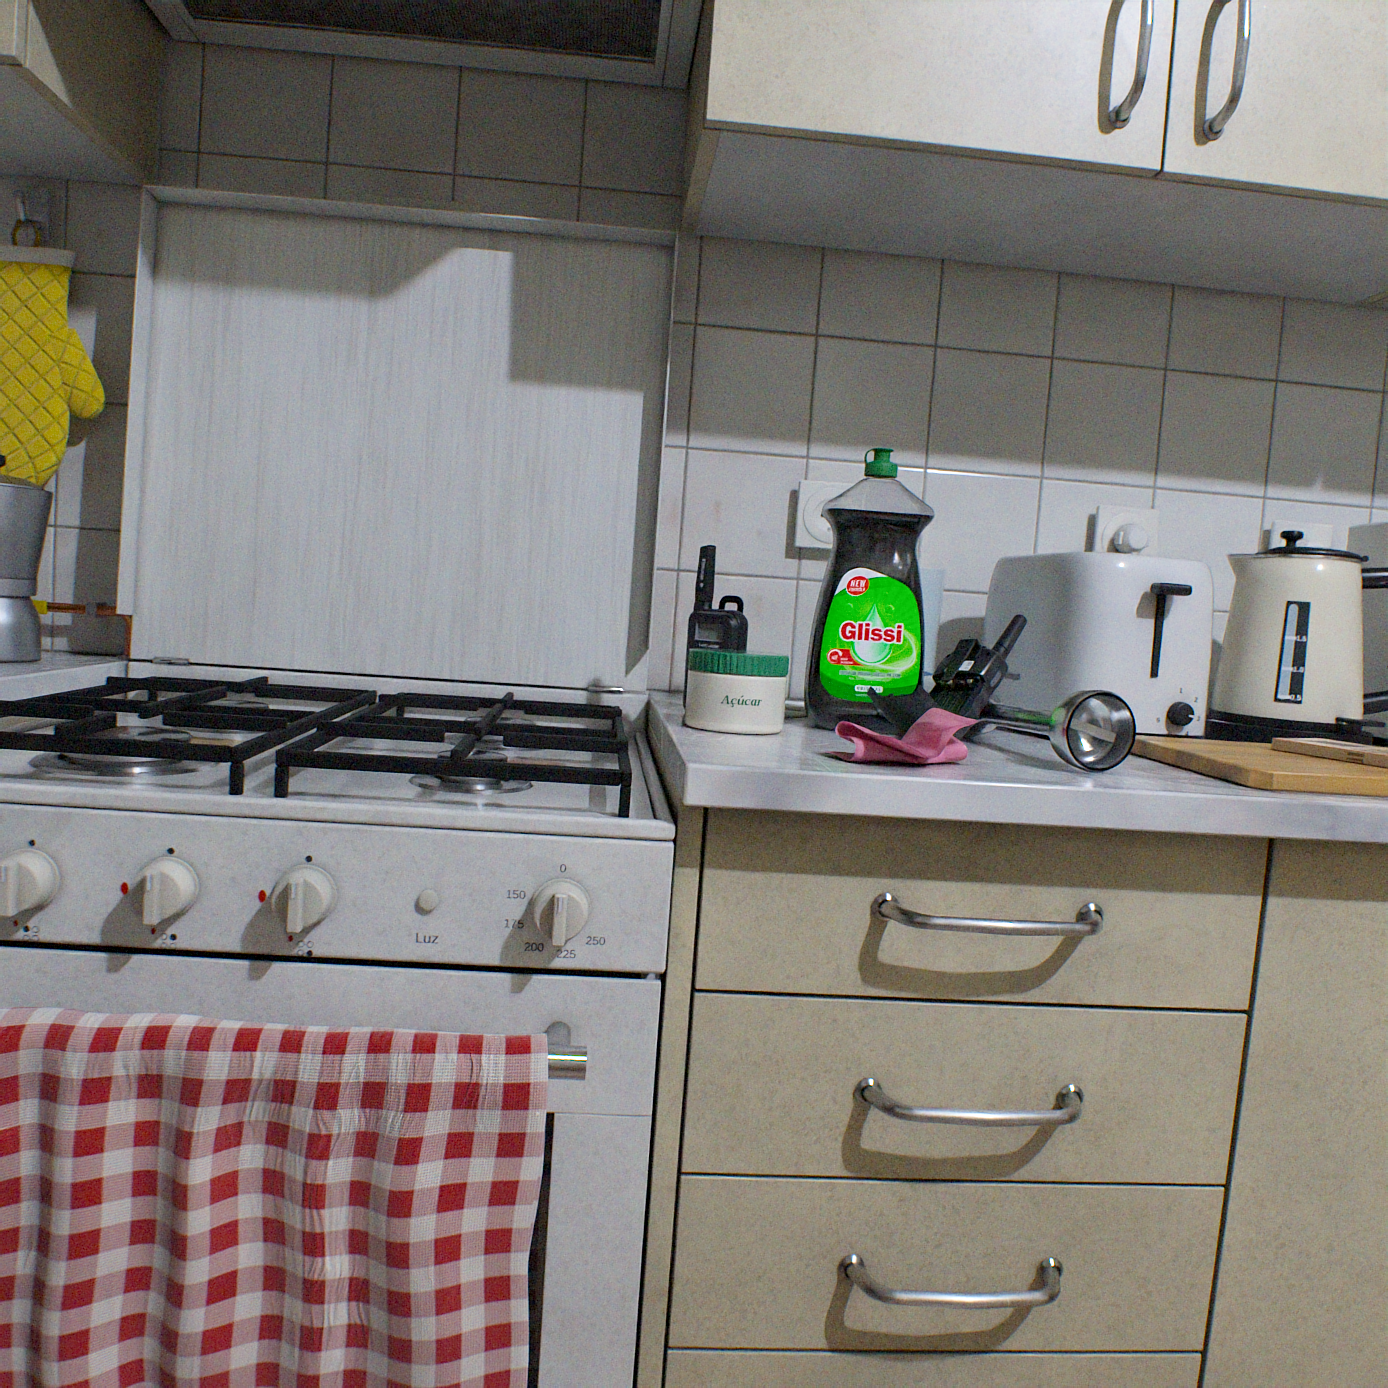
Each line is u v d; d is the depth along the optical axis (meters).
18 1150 0.695
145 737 0.866
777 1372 0.848
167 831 0.751
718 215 1.236
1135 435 1.384
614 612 1.293
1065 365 1.370
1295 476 1.404
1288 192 1.049
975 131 1.012
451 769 0.793
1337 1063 0.859
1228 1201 0.864
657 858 0.777
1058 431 1.377
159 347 1.244
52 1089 0.689
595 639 1.293
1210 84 1.023
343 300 1.258
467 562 1.279
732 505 1.356
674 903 0.809
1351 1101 0.863
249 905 0.760
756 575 1.367
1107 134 1.020
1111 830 0.829
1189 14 1.016
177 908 0.731
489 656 1.284
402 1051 0.705
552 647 1.289
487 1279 0.717
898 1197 0.842
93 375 1.250
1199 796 0.790
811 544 1.347
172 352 1.245
